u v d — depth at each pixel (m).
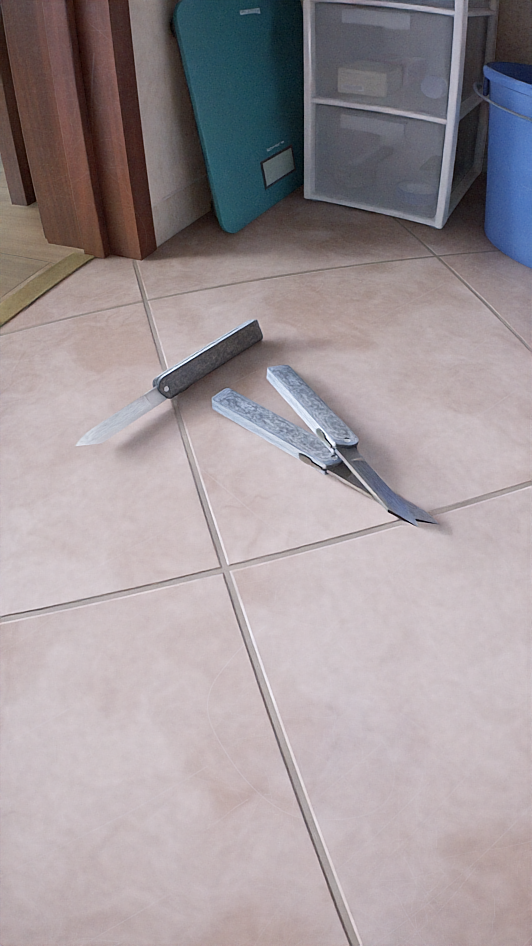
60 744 0.300
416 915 0.229
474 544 0.384
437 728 0.301
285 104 0.706
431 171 0.784
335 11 0.774
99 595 0.368
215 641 0.345
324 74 0.865
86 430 0.469
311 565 0.379
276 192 0.744
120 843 0.262
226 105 0.605
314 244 0.668
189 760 0.295
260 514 0.408
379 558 0.380
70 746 0.300
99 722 0.310
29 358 0.539
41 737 0.302
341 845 0.260
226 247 0.668
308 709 0.314
